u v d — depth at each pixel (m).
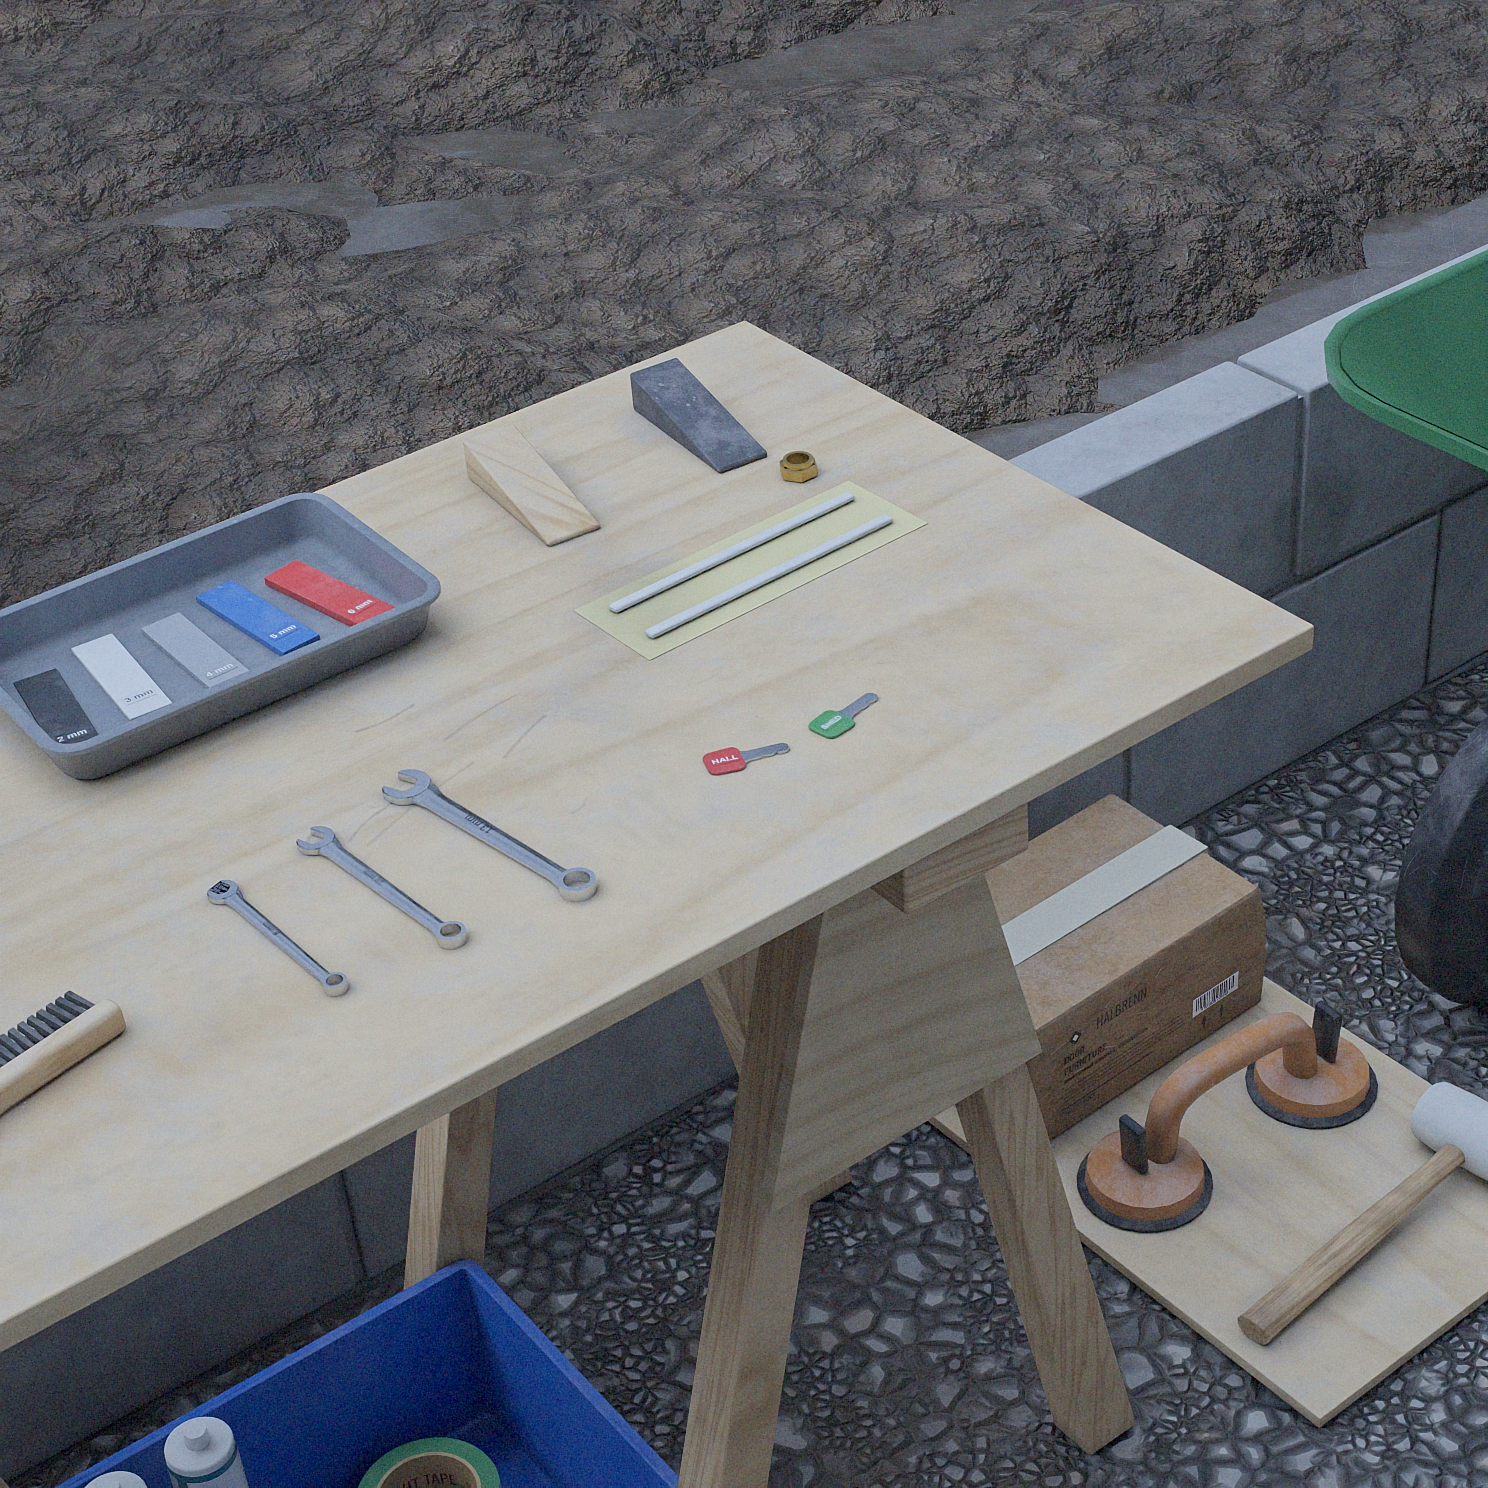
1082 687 1.561
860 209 4.505
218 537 1.716
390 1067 1.328
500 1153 2.301
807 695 1.574
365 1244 2.247
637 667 1.611
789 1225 1.690
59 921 1.444
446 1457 2.027
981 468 1.782
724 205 4.653
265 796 1.527
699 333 4.326
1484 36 4.976
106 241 4.625
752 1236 1.684
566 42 5.357
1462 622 2.877
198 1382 2.198
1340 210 4.566
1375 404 2.236
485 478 1.789
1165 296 4.342
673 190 4.766
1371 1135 2.315
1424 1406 2.093
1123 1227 2.241
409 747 1.558
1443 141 4.751
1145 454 2.444
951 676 1.580
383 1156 2.214
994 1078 1.735
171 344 4.182
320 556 1.738
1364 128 4.718
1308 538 2.629
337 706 1.599
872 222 4.462
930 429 1.831
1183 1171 2.256
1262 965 2.438
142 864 1.482
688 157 4.891
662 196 4.742
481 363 4.086
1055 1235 1.890
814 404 1.872
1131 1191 2.243
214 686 1.562
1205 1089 2.244
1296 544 2.630
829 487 1.774
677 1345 2.198
